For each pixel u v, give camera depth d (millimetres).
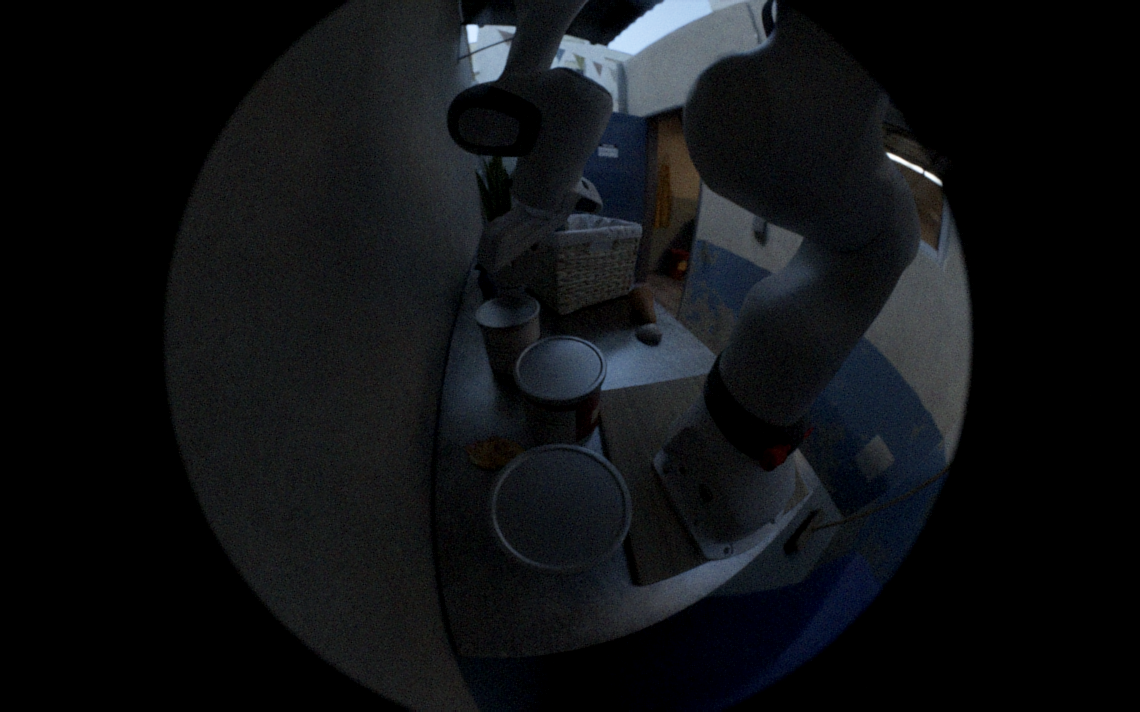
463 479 247
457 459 271
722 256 1414
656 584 137
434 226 467
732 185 78
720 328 1594
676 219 2736
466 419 327
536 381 243
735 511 136
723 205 1246
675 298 2534
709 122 61
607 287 599
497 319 346
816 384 99
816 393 103
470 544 178
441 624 84
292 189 60
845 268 76
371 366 190
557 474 161
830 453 630
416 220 350
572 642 86
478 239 1427
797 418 123
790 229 85
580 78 120
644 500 214
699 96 56
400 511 154
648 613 108
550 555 108
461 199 845
